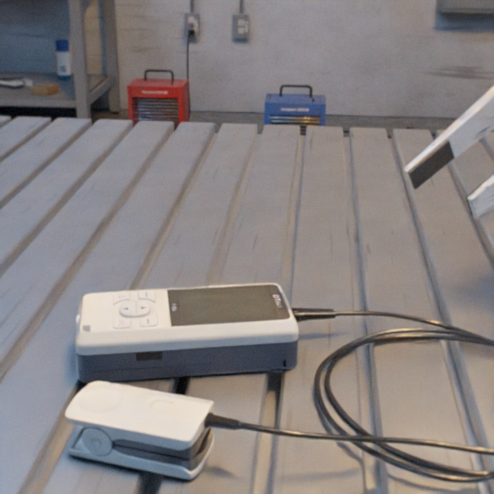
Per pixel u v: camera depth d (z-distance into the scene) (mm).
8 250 594
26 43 4193
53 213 684
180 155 825
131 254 589
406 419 401
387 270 567
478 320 499
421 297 528
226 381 432
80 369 425
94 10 4096
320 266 572
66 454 373
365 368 468
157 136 892
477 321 498
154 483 373
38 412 404
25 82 3856
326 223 650
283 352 436
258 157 821
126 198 733
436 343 472
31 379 432
